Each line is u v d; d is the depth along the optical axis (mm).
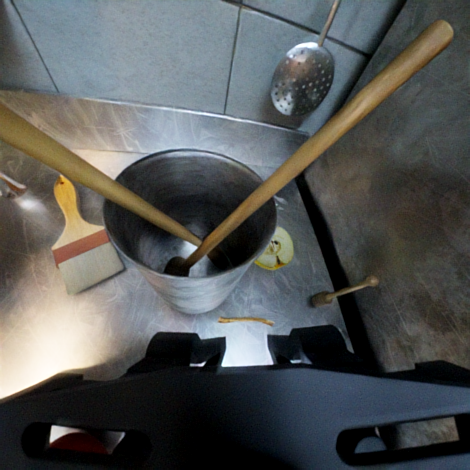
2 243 203
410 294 186
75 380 51
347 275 280
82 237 218
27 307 176
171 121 305
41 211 238
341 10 209
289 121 349
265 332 225
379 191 228
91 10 188
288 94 262
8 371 146
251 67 264
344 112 86
